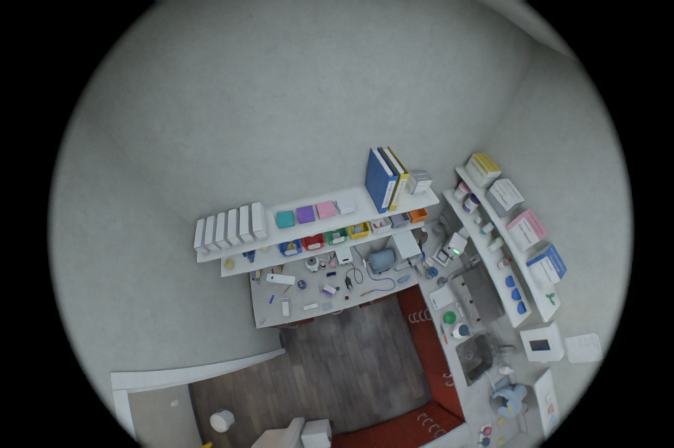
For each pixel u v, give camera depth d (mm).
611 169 298
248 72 464
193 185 764
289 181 974
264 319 1457
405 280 1627
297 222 1021
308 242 1267
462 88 683
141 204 572
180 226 865
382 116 776
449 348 1304
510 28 361
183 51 307
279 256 1216
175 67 335
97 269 301
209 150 656
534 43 389
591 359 357
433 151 1058
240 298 1428
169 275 689
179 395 1341
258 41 386
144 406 796
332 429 1529
